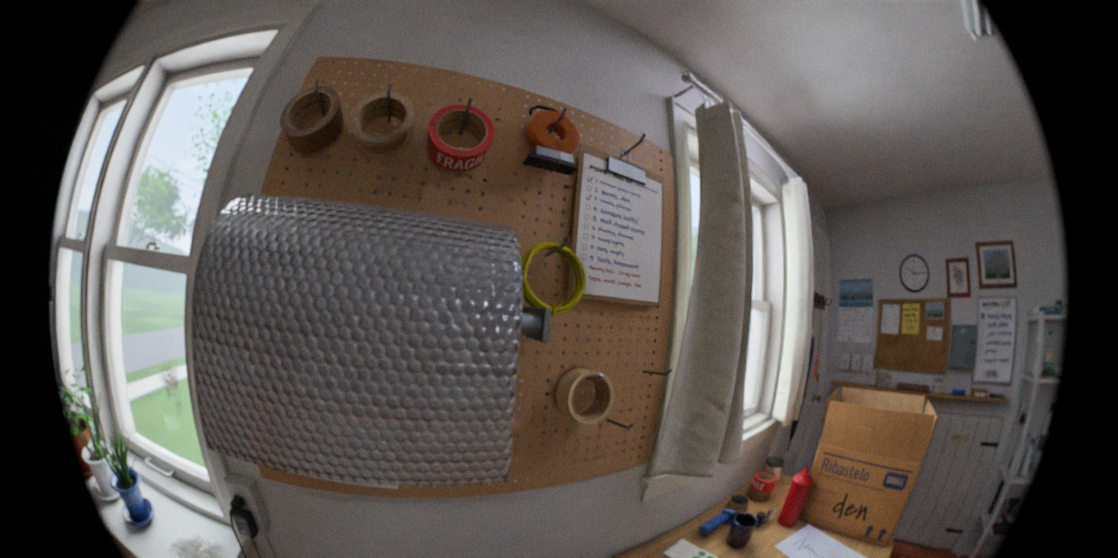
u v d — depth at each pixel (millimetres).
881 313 1115
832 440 586
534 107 467
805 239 874
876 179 960
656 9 583
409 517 403
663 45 730
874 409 478
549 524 531
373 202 381
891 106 473
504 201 477
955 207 532
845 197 1305
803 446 1400
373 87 365
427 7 414
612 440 570
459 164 400
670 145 708
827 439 604
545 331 335
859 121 667
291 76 300
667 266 642
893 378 963
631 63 664
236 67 260
